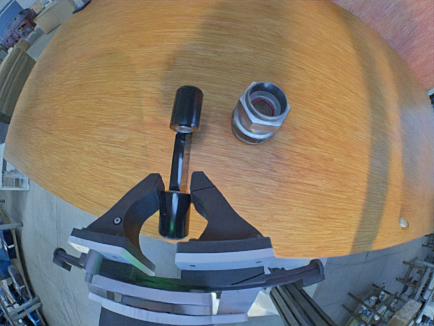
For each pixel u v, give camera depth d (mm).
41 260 776
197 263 58
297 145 181
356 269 865
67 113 178
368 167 182
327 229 171
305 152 180
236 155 177
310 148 181
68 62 191
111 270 60
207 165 175
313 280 59
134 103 181
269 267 413
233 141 179
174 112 118
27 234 794
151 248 867
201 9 206
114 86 184
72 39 200
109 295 55
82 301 764
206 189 106
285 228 170
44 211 846
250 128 133
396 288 803
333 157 181
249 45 196
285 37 202
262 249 60
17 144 169
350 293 812
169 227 106
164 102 182
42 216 839
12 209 803
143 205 105
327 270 868
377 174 181
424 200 181
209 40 195
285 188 175
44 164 168
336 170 179
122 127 178
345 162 181
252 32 200
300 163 178
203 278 62
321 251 167
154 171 173
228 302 57
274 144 180
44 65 192
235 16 205
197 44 194
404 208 177
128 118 179
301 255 166
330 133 184
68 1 724
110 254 58
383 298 548
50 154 170
